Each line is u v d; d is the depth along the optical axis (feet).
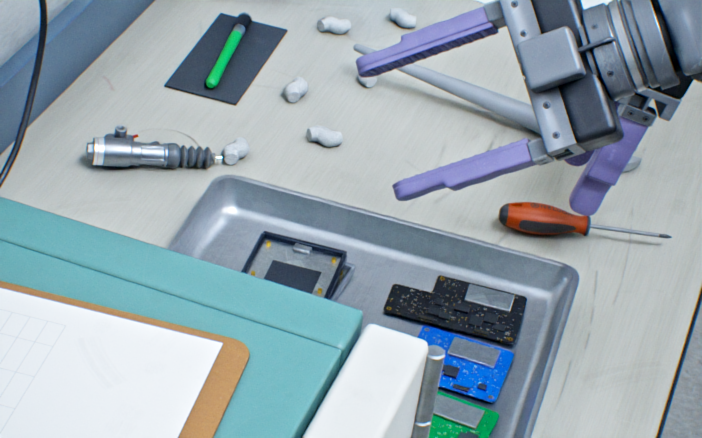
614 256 4.635
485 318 4.314
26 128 4.407
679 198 4.904
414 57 3.737
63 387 2.798
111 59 5.153
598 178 4.395
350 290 4.369
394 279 4.429
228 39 5.246
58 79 4.902
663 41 3.500
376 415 2.868
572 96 3.570
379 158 4.889
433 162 4.905
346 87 5.183
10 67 4.625
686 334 4.399
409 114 5.100
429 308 4.320
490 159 3.643
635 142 4.336
